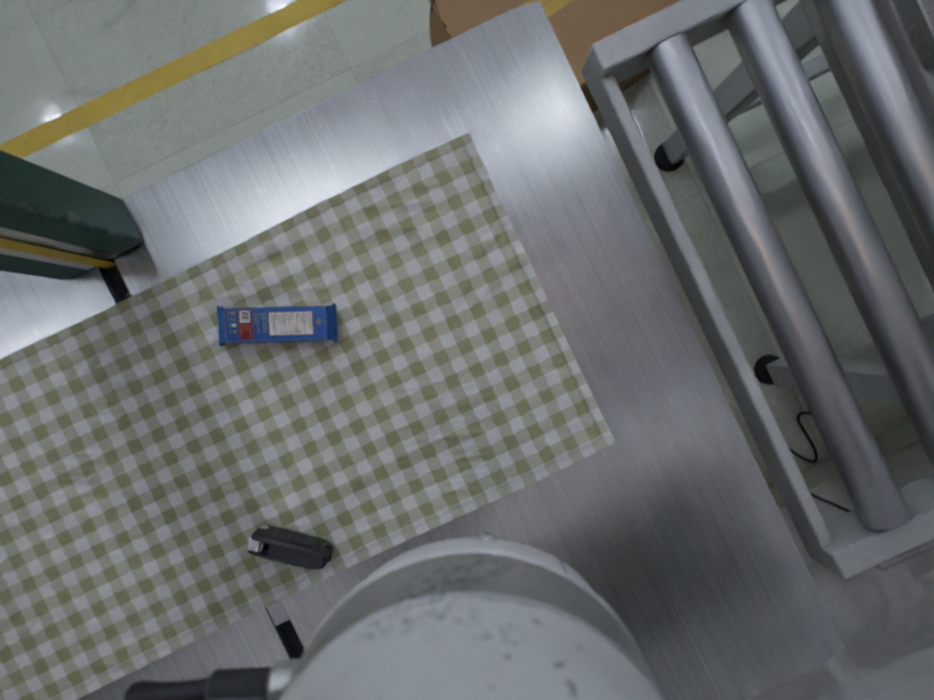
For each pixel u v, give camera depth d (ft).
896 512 1.939
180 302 1.926
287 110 4.453
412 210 1.917
